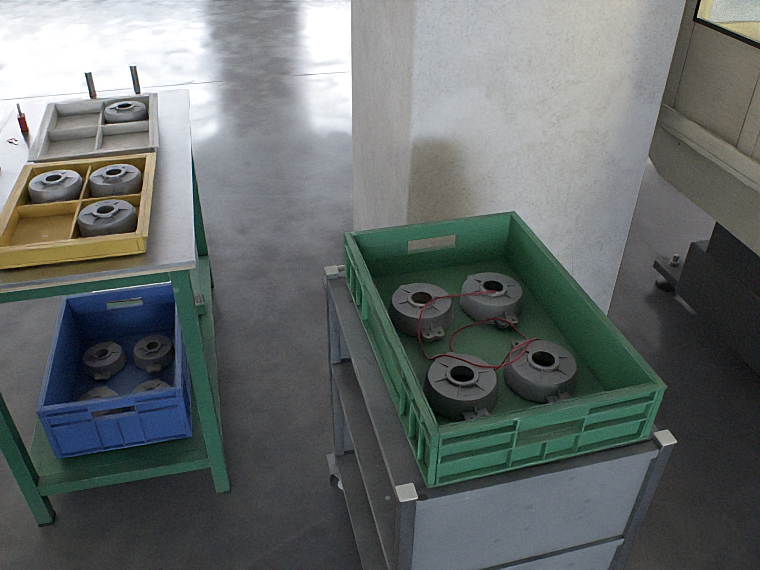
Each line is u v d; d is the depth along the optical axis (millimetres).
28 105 2135
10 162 1782
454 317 1315
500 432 958
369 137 2361
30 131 1958
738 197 1943
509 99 1864
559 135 1971
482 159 1954
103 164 1676
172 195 1630
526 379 1113
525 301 1360
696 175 2110
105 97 2194
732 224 1982
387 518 1234
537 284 1350
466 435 953
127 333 2155
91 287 1396
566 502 1095
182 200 1610
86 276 1355
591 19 1786
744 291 2199
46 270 1360
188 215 1550
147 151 1759
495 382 1104
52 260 1370
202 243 2551
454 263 1459
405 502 966
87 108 2027
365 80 2302
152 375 2010
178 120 2028
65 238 1440
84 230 1416
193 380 1605
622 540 1202
